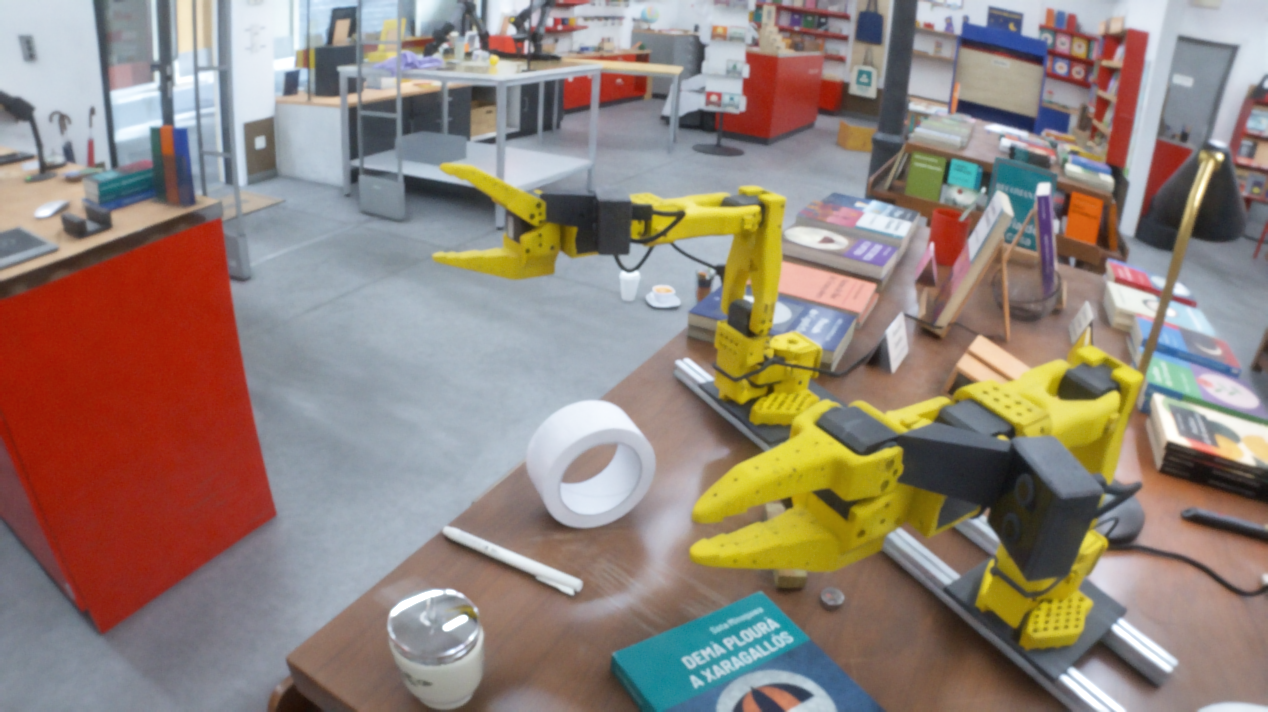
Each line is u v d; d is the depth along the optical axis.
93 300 1.257
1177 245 0.544
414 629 0.453
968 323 1.168
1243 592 0.576
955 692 0.505
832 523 0.310
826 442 0.295
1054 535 0.236
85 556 1.335
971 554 0.656
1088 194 2.506
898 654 0.545
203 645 1.446
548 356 2.862
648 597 0.600
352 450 2.217
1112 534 0.651
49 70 3.324
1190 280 4.619
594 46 8.281
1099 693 0.466
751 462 0.287
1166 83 4.940
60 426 1.236
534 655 0.535
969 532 0.676
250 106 4.790
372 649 0.521
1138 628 0.549
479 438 2.336
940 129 2.945
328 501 1.986
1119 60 6.234
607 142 6.632
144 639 1.418
